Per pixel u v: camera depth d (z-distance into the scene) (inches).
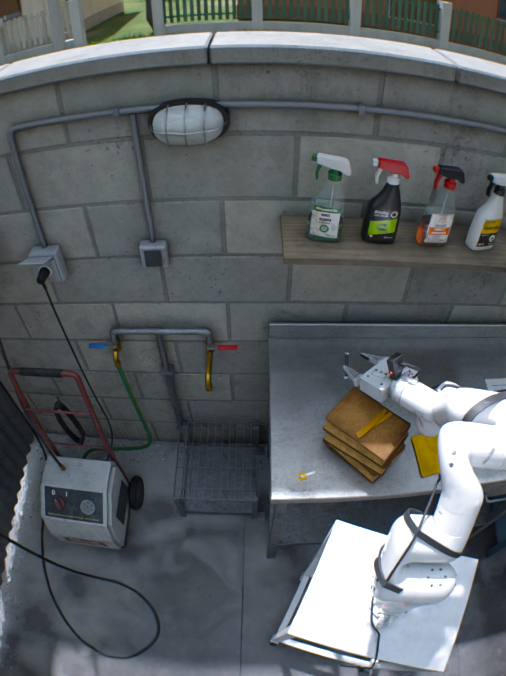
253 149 42.91
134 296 58.88
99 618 64.06
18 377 74.76
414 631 33.85
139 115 39.99
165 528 76.78
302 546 73.82
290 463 49.22
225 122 39.08
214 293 58.06
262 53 34.21
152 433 86.95
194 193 47.05
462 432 28.01
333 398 54.89
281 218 48.31
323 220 43.20
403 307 58.95
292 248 44.71
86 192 46.80
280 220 48.48
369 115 39.16
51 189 46.31
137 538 75.28
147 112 39.77
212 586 69.12
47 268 51.90
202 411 79.79
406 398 41.09
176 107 37.85
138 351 67.55
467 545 70.33
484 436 27.60
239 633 62.94
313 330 60.35
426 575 27.66
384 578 27.60
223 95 38.47
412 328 59.49
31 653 57.50
